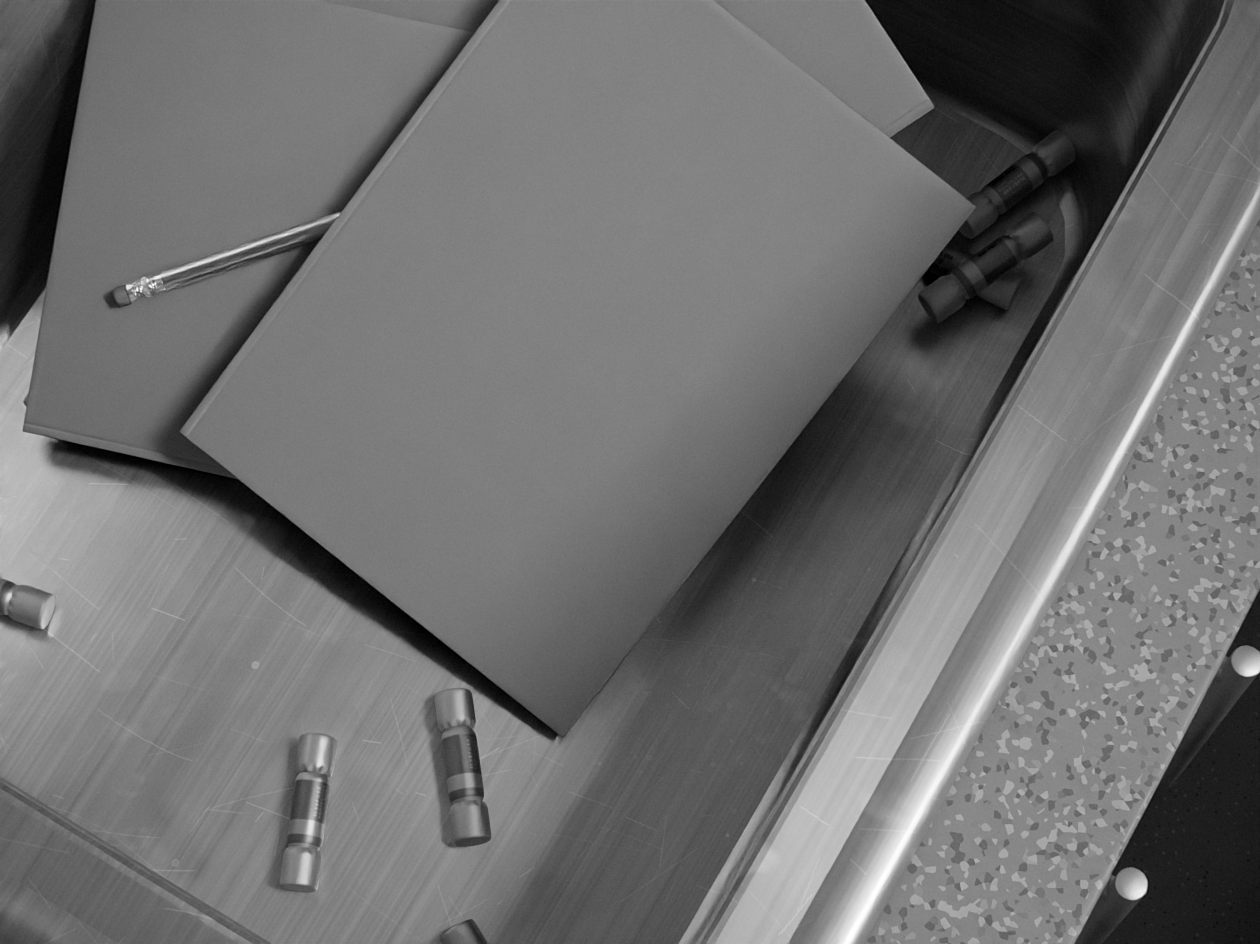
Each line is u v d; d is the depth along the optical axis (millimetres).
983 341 1018
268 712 972
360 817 959
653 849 954
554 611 955
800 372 939
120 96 966
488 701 973
